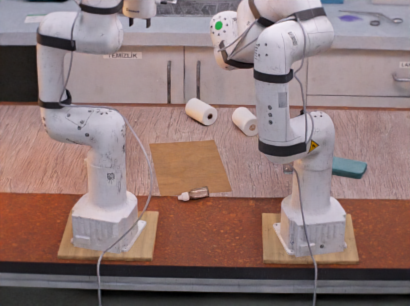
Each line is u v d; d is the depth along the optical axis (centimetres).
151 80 299.7
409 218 232.1
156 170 252.8
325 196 215.7
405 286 217.0
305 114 202.9
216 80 299.2
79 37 202.1
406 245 221.5
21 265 215.5
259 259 216.6
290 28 198.2
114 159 212.9
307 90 299.7
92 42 201.8
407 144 267.1
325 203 216.5
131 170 253.1
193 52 295.7
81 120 210.8
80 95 302.2
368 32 291.4
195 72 298.3
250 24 211.7
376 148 264.8
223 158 259.3
